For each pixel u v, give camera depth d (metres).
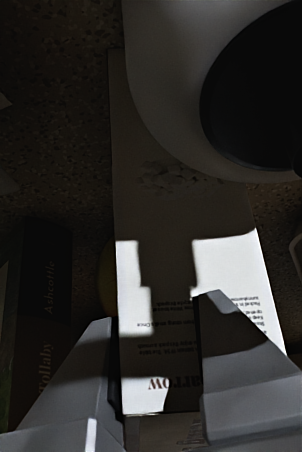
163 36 0.108
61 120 0.262
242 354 0.125
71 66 0.235
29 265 0.307
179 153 0.138
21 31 0.218
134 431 0.150
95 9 0.213
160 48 0.110
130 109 0.205
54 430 0.125
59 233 0.335
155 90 0.119
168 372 0.141
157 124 0.129
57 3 0.209
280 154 0.134
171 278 0.160
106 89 0.248
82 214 0.331
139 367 0.142
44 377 0.274
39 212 0.326
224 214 0.175
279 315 0.494
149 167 0.187
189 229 0.171
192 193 0.180
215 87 0.113
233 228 0.171
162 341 0.147
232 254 0.165
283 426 0.106
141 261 0.163
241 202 0.178
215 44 0.107
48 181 0.301
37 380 0.271
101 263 0.314
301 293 0.456
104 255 0.315
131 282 0.158
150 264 0.162
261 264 0.163
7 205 0.317
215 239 0.169
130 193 0.179
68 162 0.289
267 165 0.137
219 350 0.129
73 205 0.323
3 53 0.227
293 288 0.447
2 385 0.271
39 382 0.271
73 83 0.243
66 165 0.291
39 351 0.280
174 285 0.158
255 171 0.143
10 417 0.254
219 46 0.108
